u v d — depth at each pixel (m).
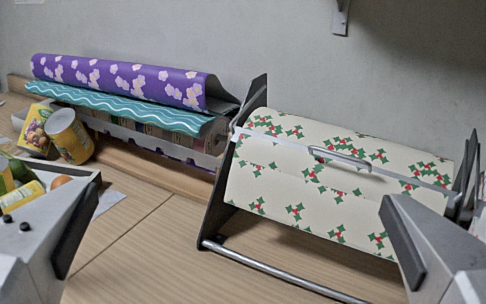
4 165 0.575
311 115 0.726
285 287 0.546
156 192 0.741
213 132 0.702
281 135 0.538
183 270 0.568
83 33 0.939
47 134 0.744
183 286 0.540
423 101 0.604
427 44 0.561
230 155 0.608
